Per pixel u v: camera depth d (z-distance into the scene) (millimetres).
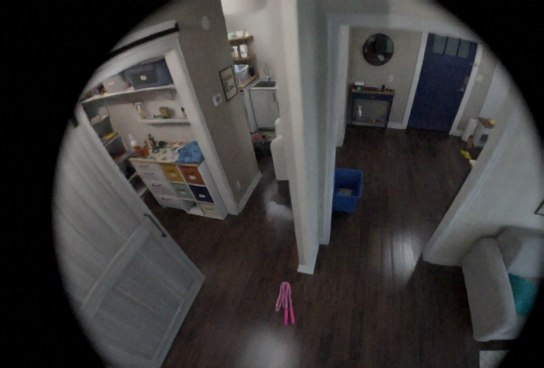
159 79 1760
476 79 3368
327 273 2372
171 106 2314
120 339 1373
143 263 1567
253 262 2517
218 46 2049
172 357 1850
